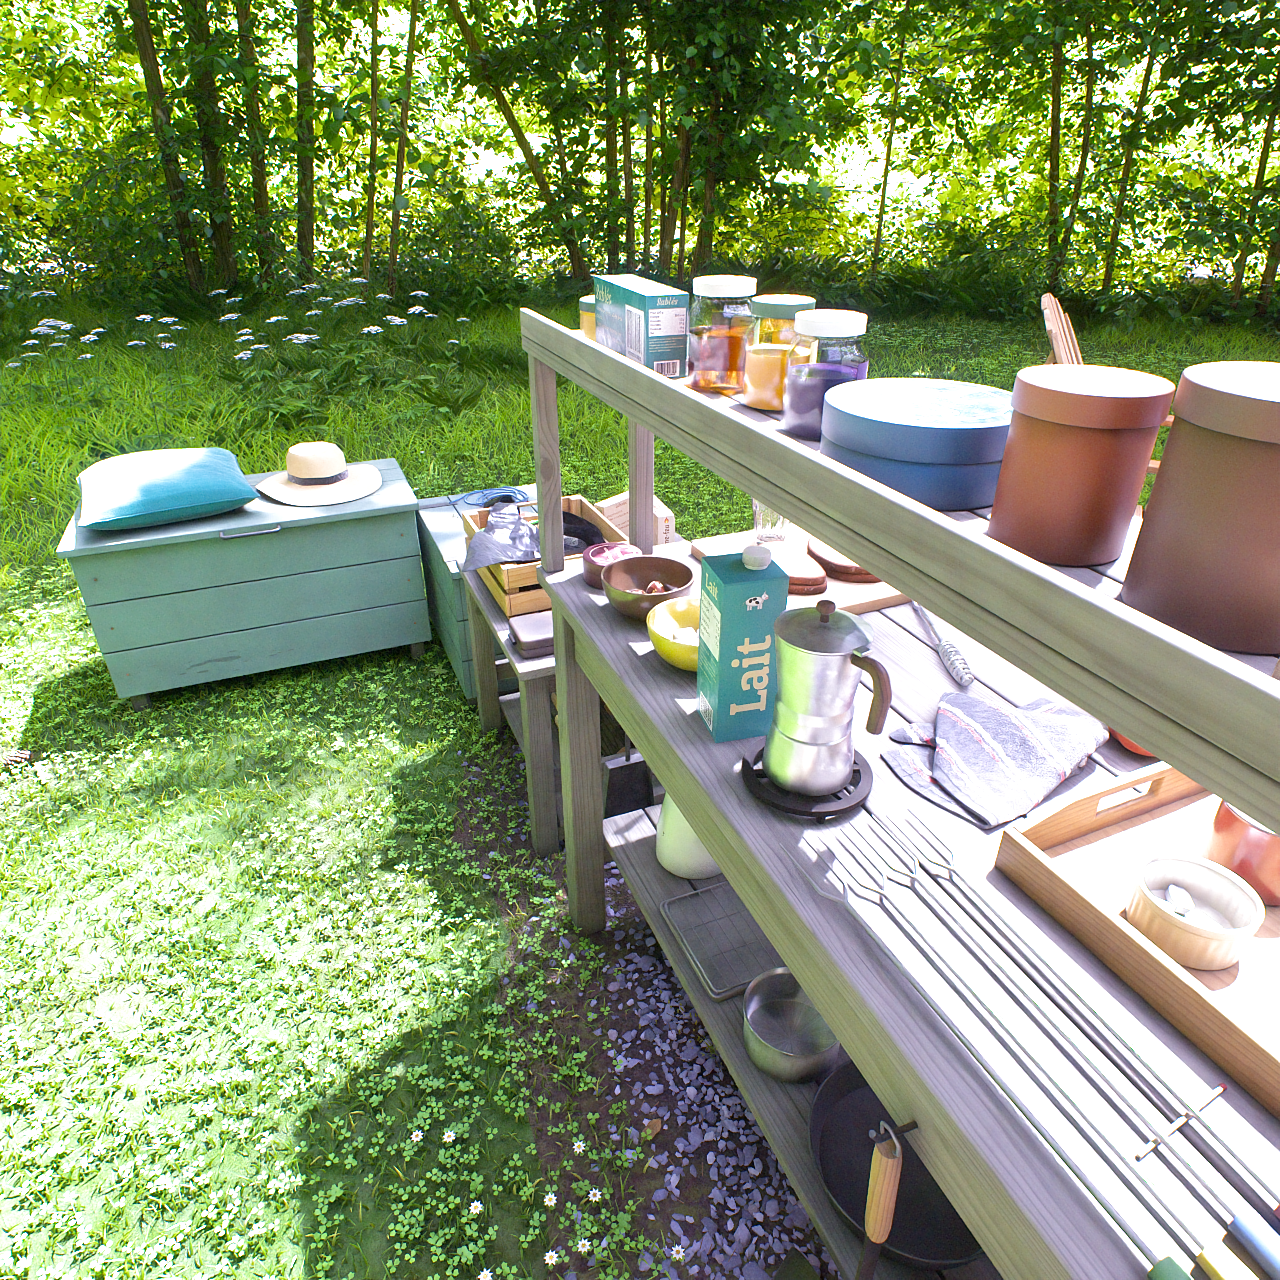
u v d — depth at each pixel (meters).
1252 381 0.408
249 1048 1.481
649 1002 1.597
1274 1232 0.510
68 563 3.253
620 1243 1.229
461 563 2.092
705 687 0.983
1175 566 0.433
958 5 9.105
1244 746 0.349
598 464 4.171
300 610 2.438
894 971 0.698
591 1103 1.419
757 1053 1.195
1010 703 1.047
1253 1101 0.601
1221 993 0.668
